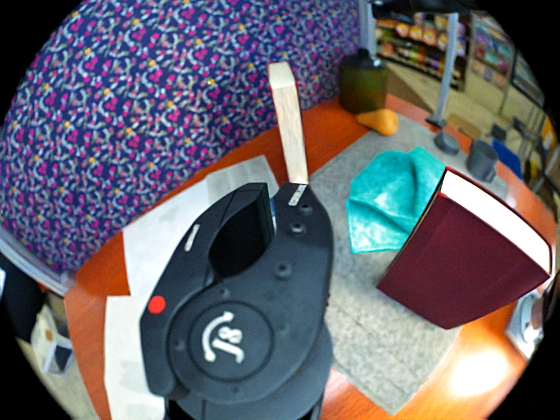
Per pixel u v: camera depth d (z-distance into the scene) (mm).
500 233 102
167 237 432
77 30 145
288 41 436
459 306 185
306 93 583
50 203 291
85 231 393
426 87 2259
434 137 486
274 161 510
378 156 449
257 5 327
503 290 119
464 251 140
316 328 60
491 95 1732
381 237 348
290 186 130
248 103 498
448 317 215
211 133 489
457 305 187
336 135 536
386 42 2883
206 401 53
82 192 345
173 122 411
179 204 480
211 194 480
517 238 97
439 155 446
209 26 313
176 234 432
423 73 2527
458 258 150
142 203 474
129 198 442
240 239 117
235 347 58
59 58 155
